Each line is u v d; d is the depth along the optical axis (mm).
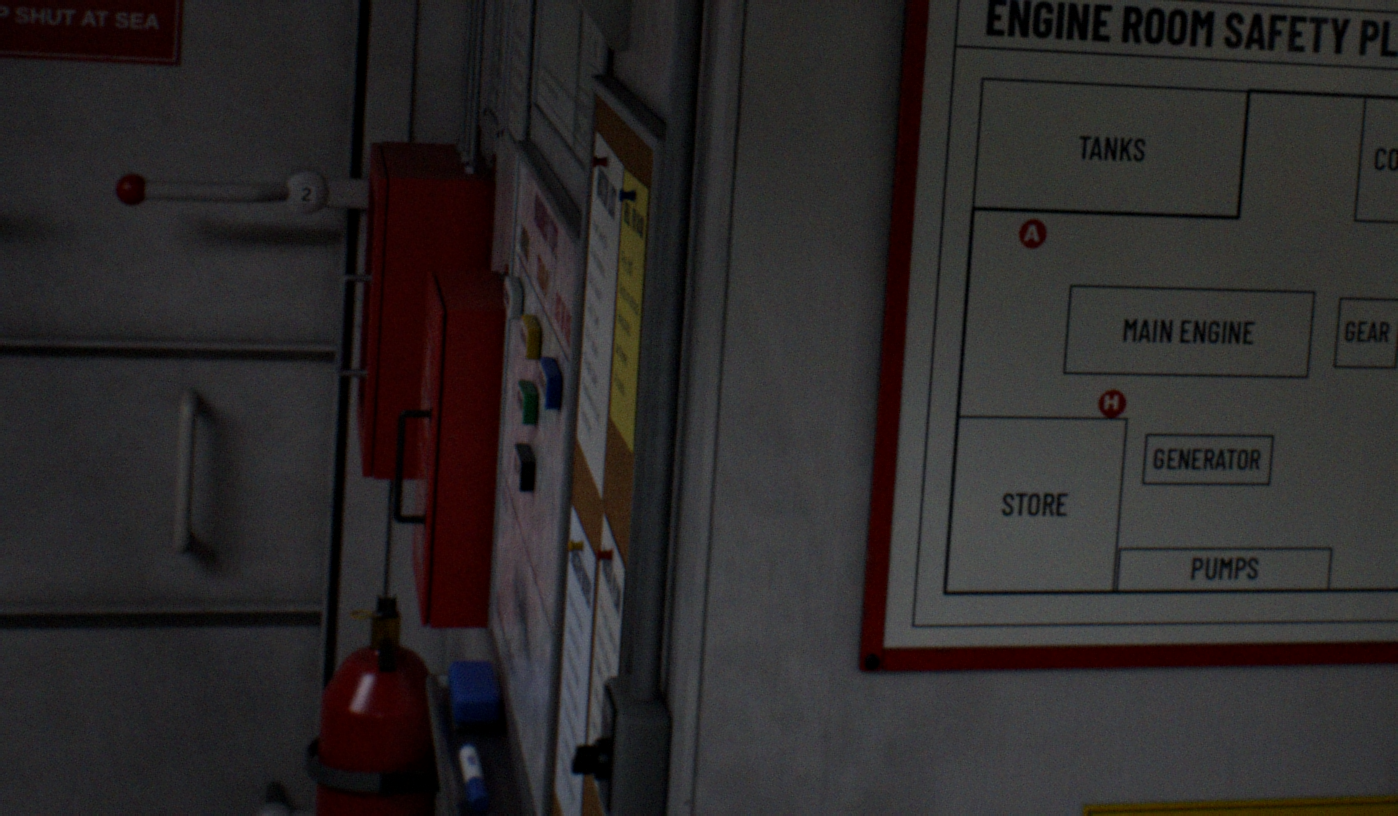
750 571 1523
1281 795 1630
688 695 1523
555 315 2280
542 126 2518
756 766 1537
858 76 1511
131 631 3596
